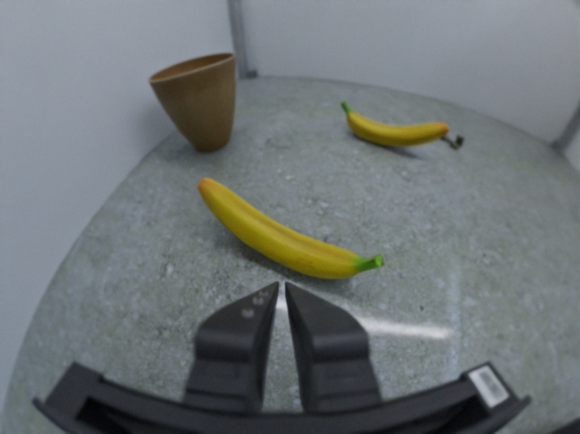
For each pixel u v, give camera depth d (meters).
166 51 0.356
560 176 0.336
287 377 0.166
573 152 0.372
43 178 0.193
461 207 0.280
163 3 0.286
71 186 0.245
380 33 0.477
